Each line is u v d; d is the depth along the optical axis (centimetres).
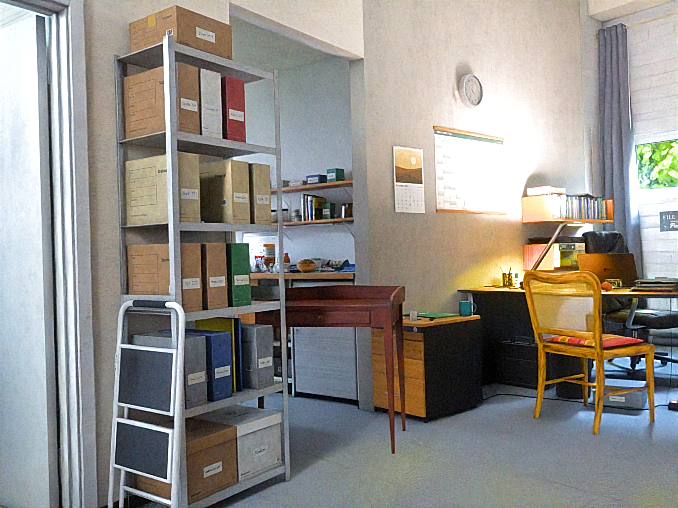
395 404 389.5
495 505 252.9
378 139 416.7
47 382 246.7
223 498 255.4
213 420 274.4
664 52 643.6
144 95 254.3
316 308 329.2
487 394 446.9
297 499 265.2
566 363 425.3
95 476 246.3
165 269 246.0
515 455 313.3
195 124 249.1
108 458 252.7
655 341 642.3
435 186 454.2
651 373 364.6
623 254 424.6
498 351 481.0
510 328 498.2
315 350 444.2
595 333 345.9
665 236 646.4
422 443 337.4
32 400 251.9
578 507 248.6
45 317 246.7
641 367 528.6
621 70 656.8
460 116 475.2
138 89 256.4
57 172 245.4
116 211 258.6
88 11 250.7
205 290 252.8
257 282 474.1
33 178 249.1
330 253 507.0
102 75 255.0
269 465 279.2
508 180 515.3
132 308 253.6
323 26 375.0
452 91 469.5
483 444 332.5
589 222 564.6
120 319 253.9
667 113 642.4
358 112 412.4
